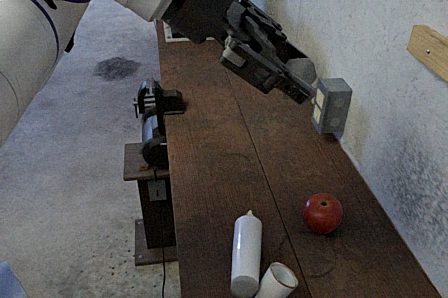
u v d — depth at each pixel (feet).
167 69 3.886
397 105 2.203
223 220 2.358
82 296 5.725
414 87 2.041
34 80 1.070
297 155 2.852
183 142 2.958
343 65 2.804
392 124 2.268
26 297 2.571
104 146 8.503
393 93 2.231
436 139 1.911
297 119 3.218
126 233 6.644
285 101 3.437
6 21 1.014
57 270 6.063
